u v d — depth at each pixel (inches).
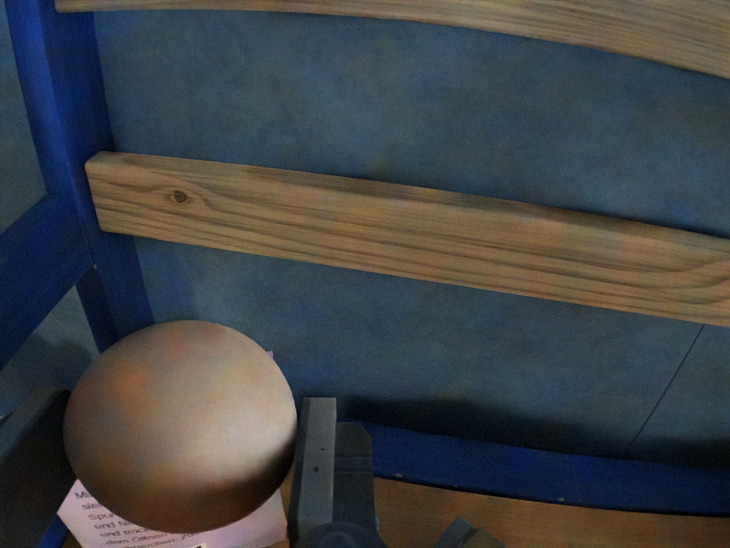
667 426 15.19
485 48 9.90
